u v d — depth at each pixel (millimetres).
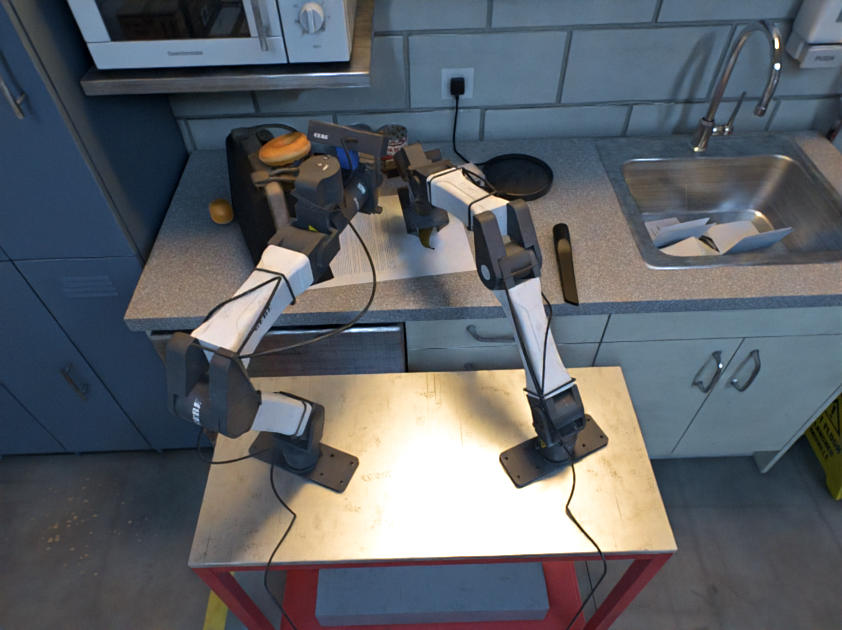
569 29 1409
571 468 1041
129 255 1291
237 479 1039
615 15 1382
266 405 823
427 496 1012
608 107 1559
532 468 1032
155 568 1748
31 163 1108
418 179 1066
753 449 1791
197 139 1595
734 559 1734
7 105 1020
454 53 1438
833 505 1837
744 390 1462
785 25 1412
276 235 819
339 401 1145
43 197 1167
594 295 1213
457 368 1427
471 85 1500
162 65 1052
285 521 987
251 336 731
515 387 1159
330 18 1000
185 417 726
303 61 1054
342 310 1199
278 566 962
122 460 1988
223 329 706
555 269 1267
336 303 1212
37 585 1723
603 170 1506
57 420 1787
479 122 1583
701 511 1832
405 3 1347
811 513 1822
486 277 942
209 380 684
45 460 1994
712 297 1203
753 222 1618
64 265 1307
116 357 1562
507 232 957
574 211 1397
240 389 705
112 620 1656
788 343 1391
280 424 882
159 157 1427
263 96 1507
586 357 1409
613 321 1310
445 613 1434
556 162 1533
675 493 1873
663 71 1489
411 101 1529
